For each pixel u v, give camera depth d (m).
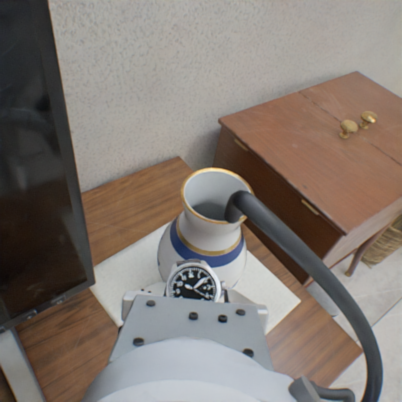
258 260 0.594
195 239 0.394
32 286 0.378
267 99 0.835
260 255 0.601
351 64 0.966
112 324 0.492
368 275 1.237
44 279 0.383
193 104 0.690
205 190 0.415
